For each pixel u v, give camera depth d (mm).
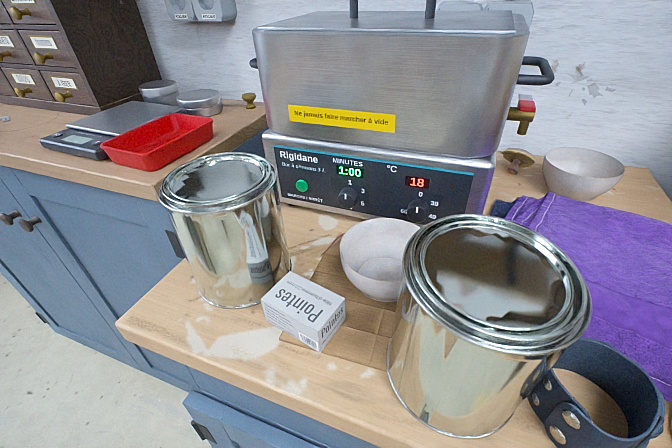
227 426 450
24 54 691
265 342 321
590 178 448
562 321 182
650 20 476
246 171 331
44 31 633
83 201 595
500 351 169
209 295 351
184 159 536
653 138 553
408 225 376
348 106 368
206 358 310
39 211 687
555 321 176
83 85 679
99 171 513
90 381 1179
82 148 534
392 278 370
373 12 444
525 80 332
